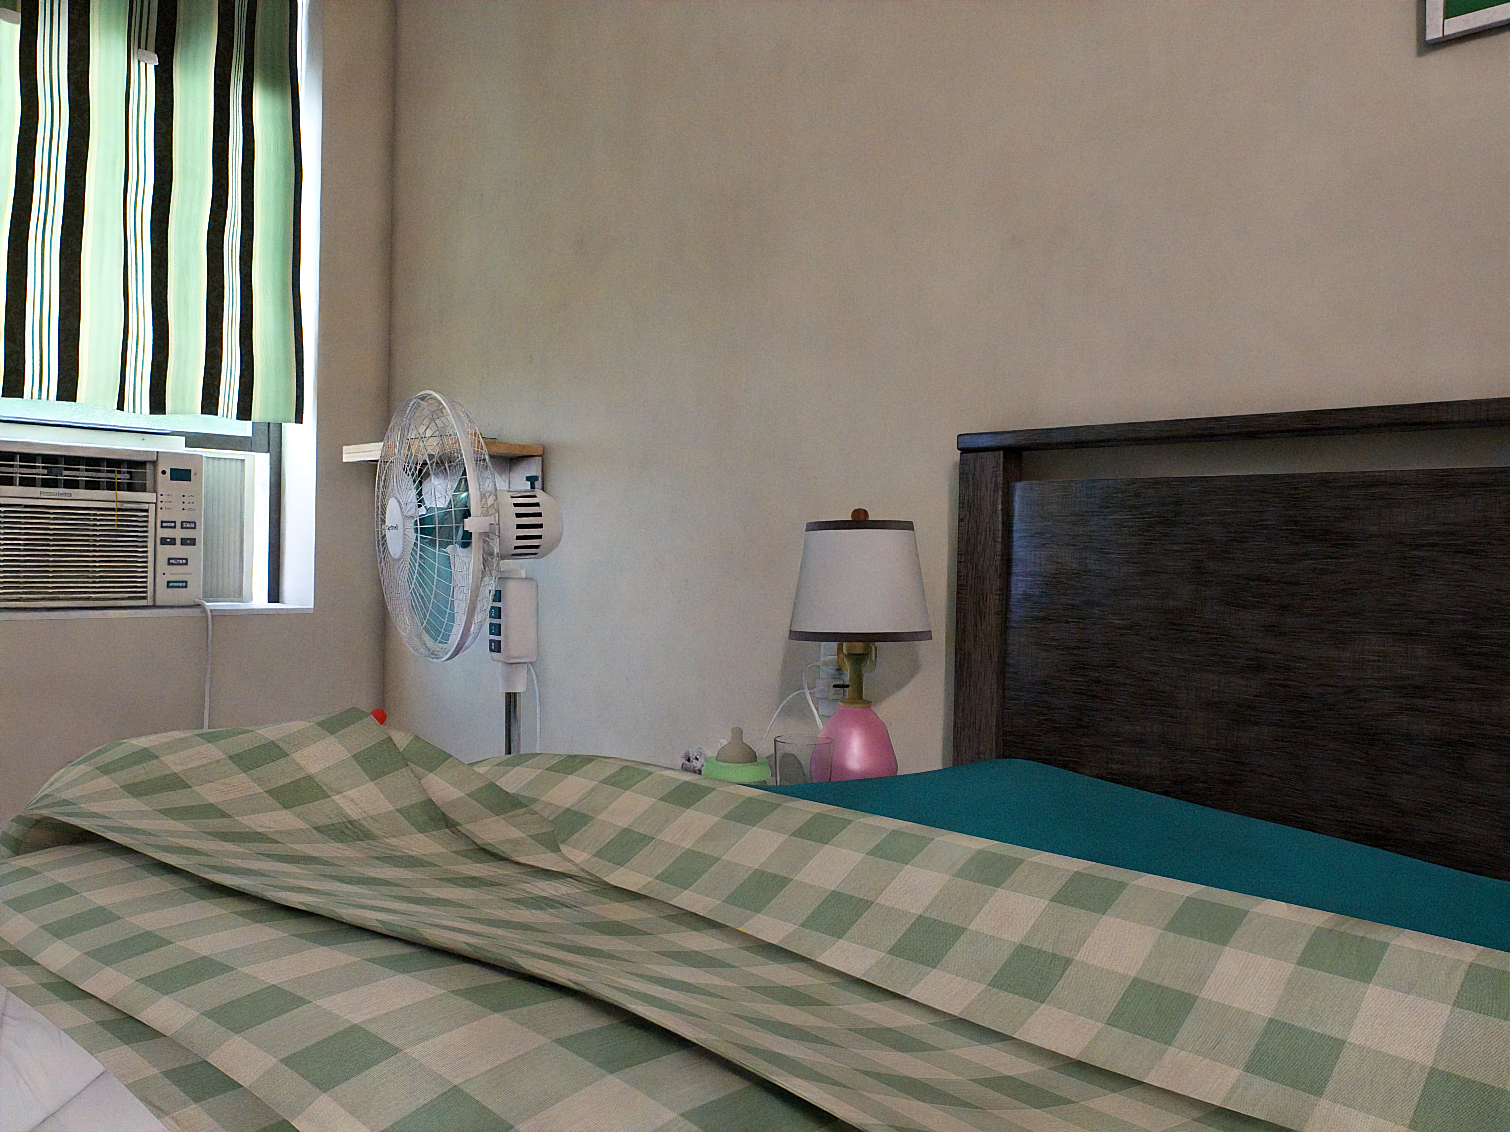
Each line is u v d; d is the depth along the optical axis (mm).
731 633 1874
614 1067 345
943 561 1581
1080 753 1375
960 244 1565
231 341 2494
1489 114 1129
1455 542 1100
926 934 593
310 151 2596
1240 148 1300
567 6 2200
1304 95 1252
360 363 2636
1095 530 1363
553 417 2224
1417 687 1122
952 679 1570
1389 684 1140
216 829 674
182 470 2425
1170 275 1357
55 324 2259
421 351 2578
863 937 605
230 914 522
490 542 1745
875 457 1666
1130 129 1393
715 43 1909
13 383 2252
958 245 1567
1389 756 1139
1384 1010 469
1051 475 1465
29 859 647
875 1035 465
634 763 858
